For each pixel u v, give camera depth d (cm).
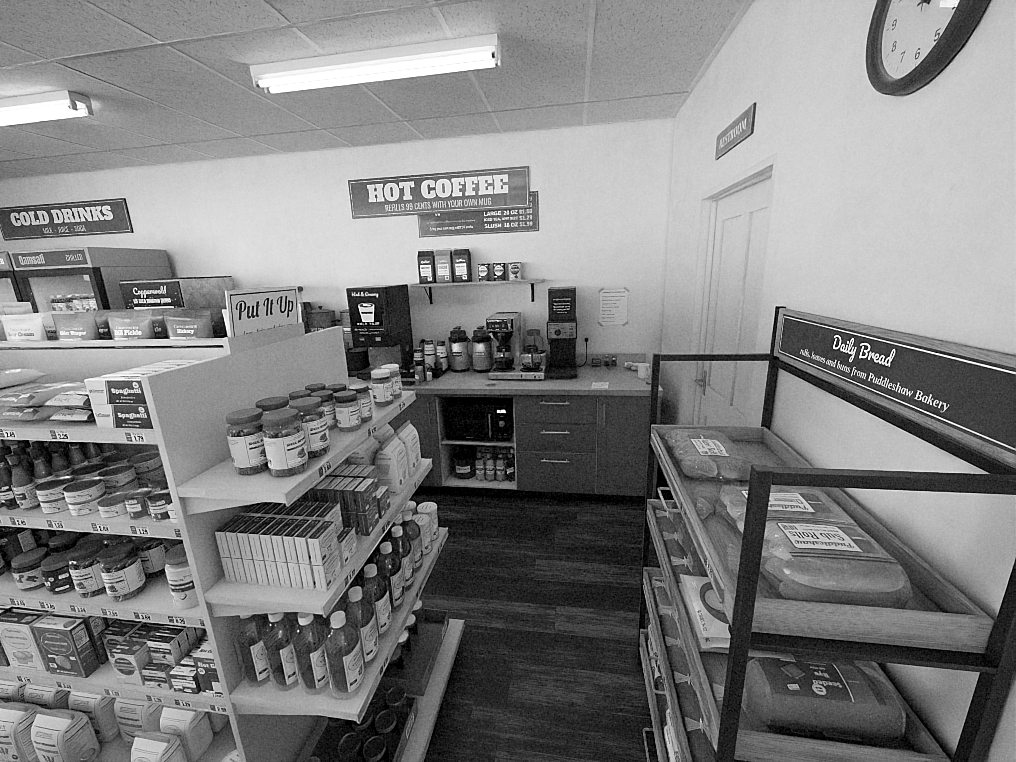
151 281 338.0
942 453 83.0
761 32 164.8
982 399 72.0
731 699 78.7
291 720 143.9
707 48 209.6
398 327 343.7
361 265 373.5
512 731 165.2
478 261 356.4
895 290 95.4
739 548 98.0
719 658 105.8
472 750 159.2
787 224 143.9
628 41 200.1
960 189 79.4
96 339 156.8
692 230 259.7
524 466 316.7
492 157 334.1
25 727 145.7
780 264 148.6
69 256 332.4
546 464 313.4
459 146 335.9
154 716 149.9
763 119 162.6
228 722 159.7
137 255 366.1
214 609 111.4
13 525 125.4
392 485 152.3
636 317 347.6
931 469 85.5
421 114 282.7
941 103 83.6
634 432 297.3
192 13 166.1
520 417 307.2
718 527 106.0
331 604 107.5
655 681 165.5
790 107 142.3
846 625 74.2
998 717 71.2
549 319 318.2
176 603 124.1
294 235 376.3
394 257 367.0
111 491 131.6
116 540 138.6
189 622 122.7
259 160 364.2
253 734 126.7
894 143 95.9
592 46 202.9
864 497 105.2
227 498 99.8
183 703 130.5
